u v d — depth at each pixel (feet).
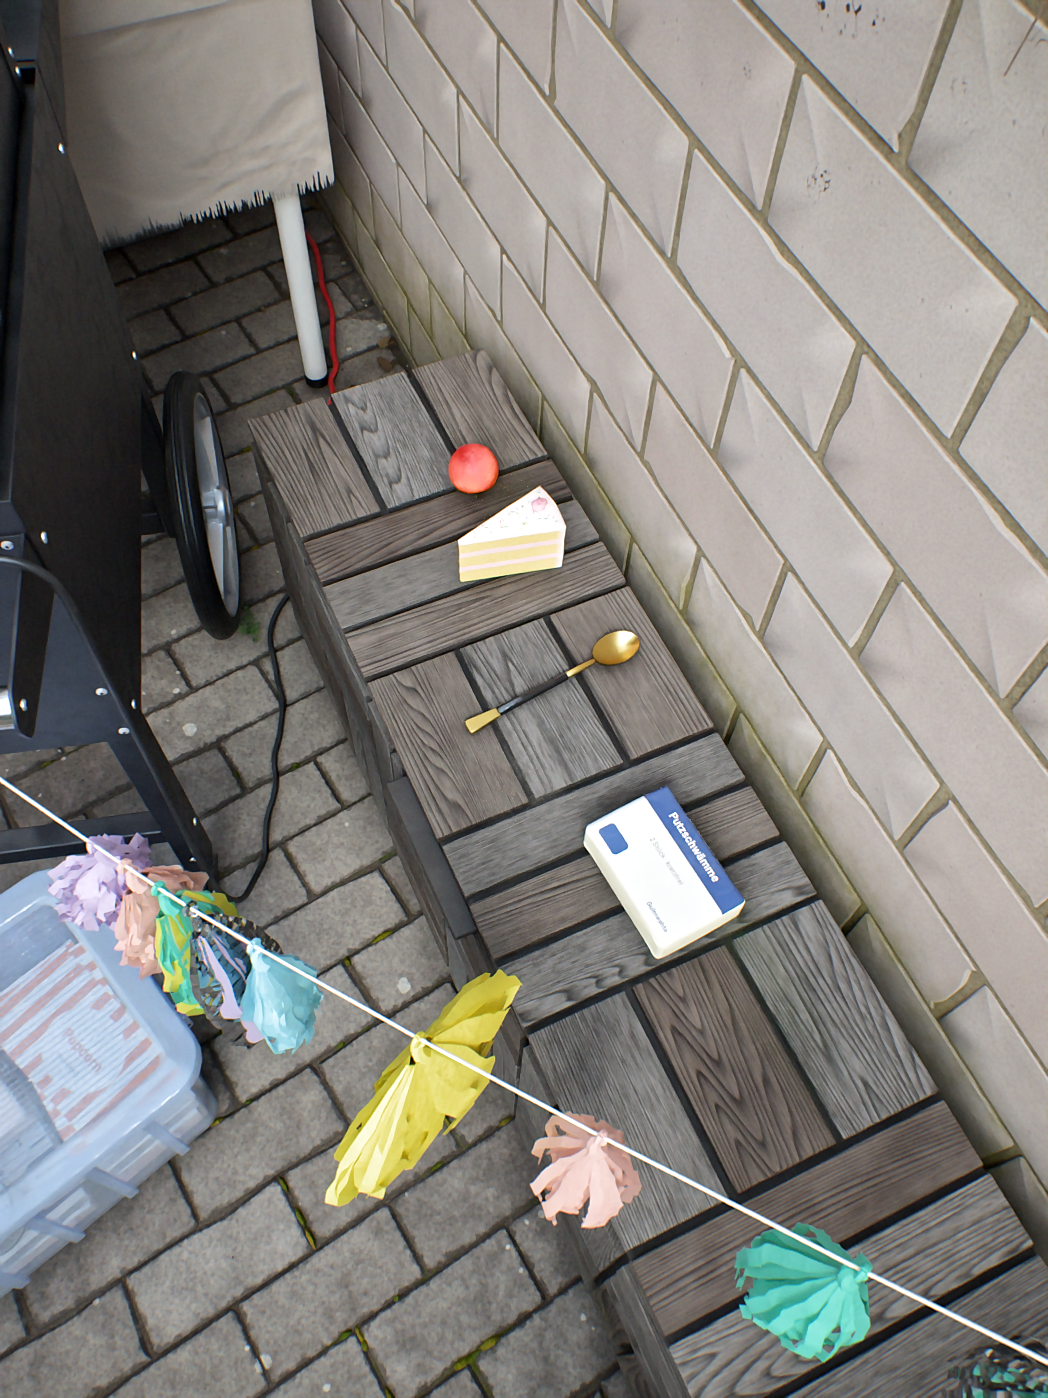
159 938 2.923
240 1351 4.260
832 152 2.570
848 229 2.612
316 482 4.456
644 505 4.250
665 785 3.857
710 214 3.123
